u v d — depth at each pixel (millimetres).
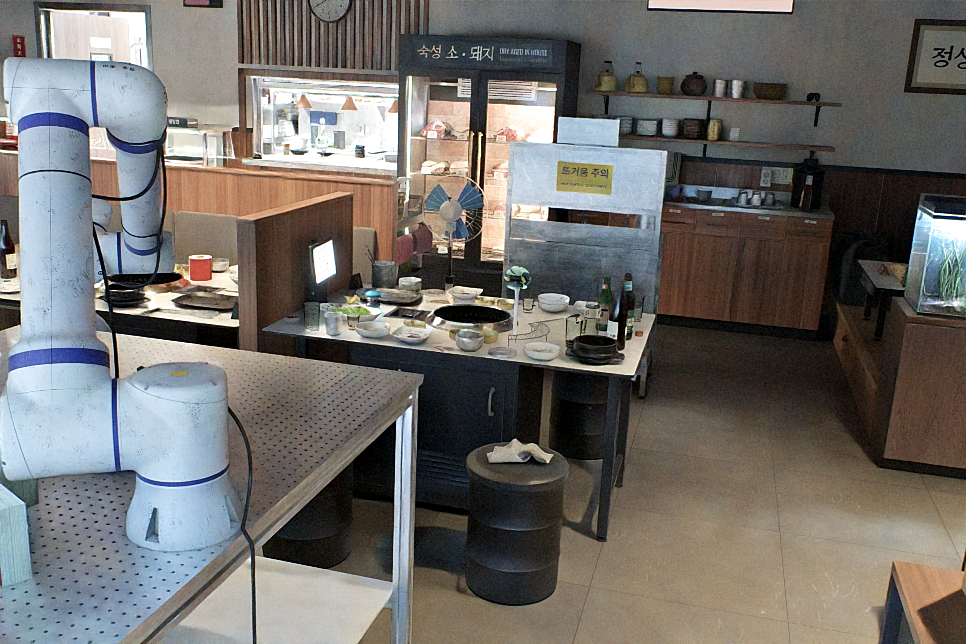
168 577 1485
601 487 3447
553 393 4282
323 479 1990
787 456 4399
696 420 4817
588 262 5001
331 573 2750
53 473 1503
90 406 1496
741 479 4117
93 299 1595
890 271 5615
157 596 1430
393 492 3701
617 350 3254
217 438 1582
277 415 2195
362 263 4780
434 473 3639
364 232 4762
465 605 3040
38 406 1473
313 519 3148
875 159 6452
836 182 6554
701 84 6451
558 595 3124
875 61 6308
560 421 4256
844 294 6220
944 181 6371
